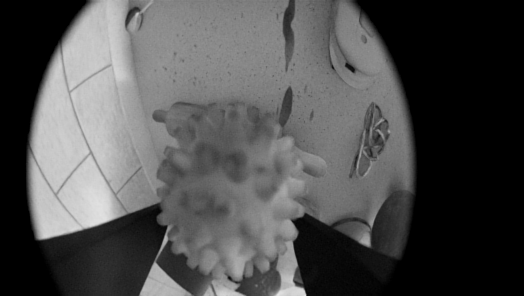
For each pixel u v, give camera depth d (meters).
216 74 0.139
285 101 0.119
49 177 0.093
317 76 0.089
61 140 0.108
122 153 0.235
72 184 0.141
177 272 0.230
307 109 0.110
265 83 0.120
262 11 0.079
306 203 0.157
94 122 0.161
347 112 0.086
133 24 0.120
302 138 0.129
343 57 0.054
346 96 0.080
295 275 0.227
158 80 0.185
